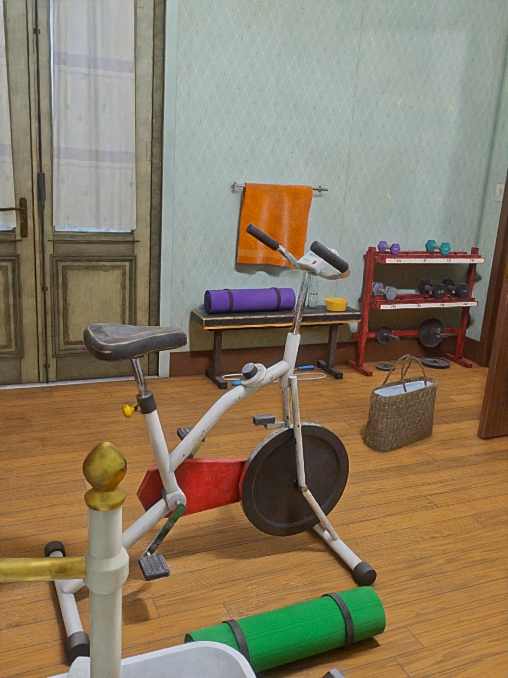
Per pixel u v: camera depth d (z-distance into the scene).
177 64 3.431
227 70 3.543
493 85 4.249
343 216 4.079
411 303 4.138
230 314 3.729
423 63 4.002
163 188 3.585
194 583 2.016
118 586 0.723
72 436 3.009
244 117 3.653
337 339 4.321
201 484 2.018
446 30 4.002
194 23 3.407
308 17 3.638
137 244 3.659
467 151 4.313
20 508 2.377
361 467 2.876
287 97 3.719
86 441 2.965
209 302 3.732
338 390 3.861
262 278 3.977
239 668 1.350
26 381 3.627
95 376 3.778
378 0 3.773
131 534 1.899
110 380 3.789
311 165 3.896
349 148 3.964
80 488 2.546
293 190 3.793
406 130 4.086
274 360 4.168
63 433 3.035
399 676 1.695
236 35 3.510
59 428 3.087
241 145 3.691
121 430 3.108
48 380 3.665
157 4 3.349
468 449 3.137
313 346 4.256
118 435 3.050
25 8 3.126
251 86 3.619
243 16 3.496
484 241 4.489
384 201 4.167
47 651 1.705
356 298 4.290
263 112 3.688
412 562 2.196
